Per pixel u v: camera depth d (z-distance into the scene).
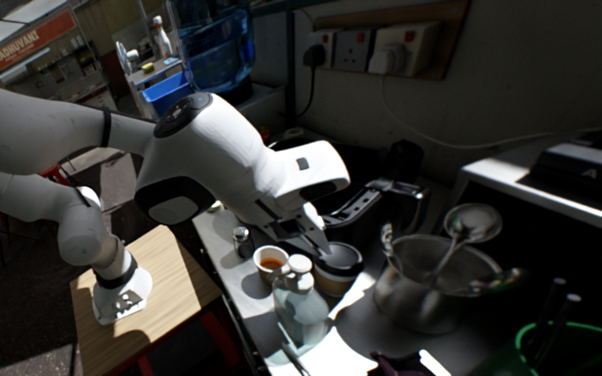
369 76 0.560
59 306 1.790
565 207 0.242
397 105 0.527
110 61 6.332
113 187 2.876
